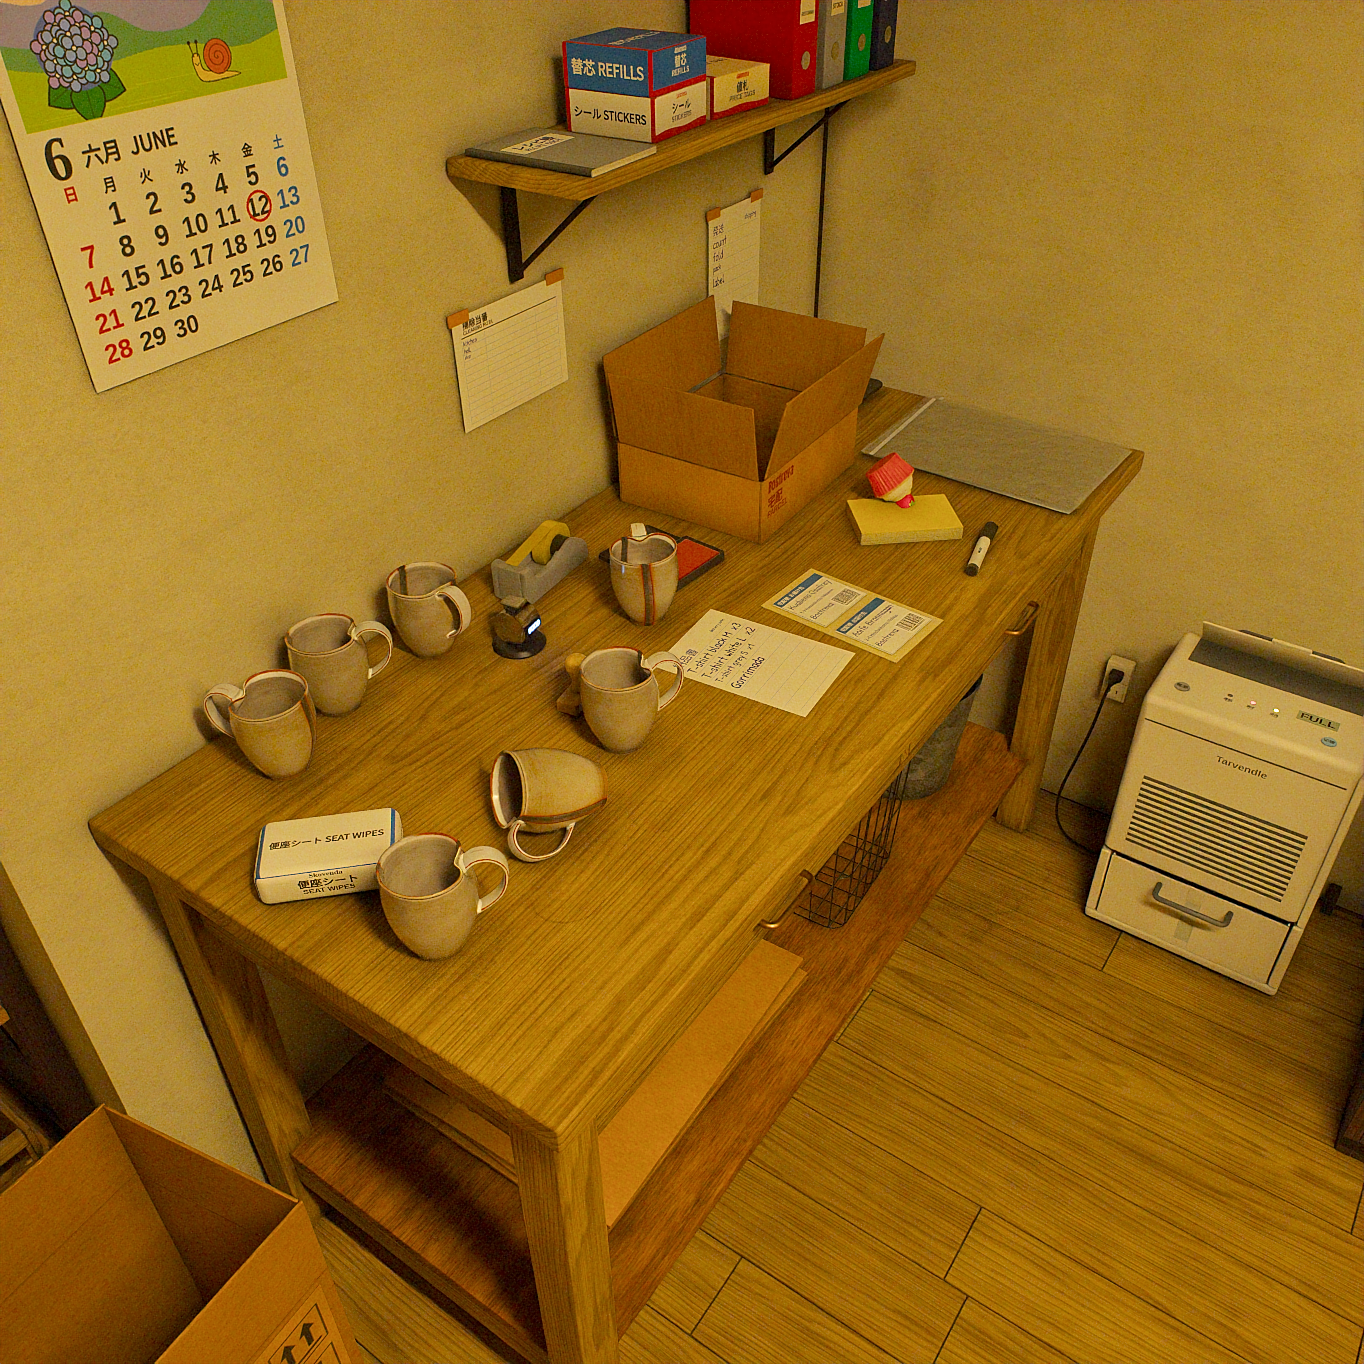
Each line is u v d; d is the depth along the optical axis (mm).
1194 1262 1723
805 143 2034
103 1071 1453
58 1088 1516
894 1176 1833
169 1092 1543
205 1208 1348
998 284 2033
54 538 1156
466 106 1397
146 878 1393
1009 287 2025
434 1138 1681
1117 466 1924
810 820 1280
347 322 1360
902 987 2118
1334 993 2099
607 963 1129
